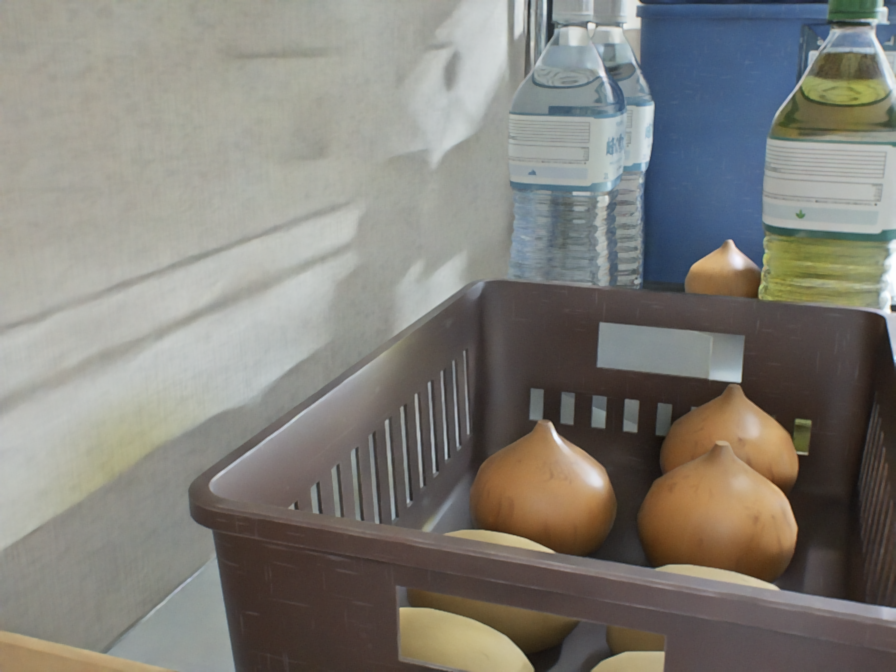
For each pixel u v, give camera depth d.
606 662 0.397
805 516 0.605
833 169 0.639
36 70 0.436
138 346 0.523
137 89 0.502
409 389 0.556
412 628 0.405
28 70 0.432
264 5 0.607
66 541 0.485
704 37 1.140
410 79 0.835
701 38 1.141
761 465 0.571
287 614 0.367
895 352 0.524
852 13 0.645
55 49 0.446
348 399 0.483
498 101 1.070
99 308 0.491
